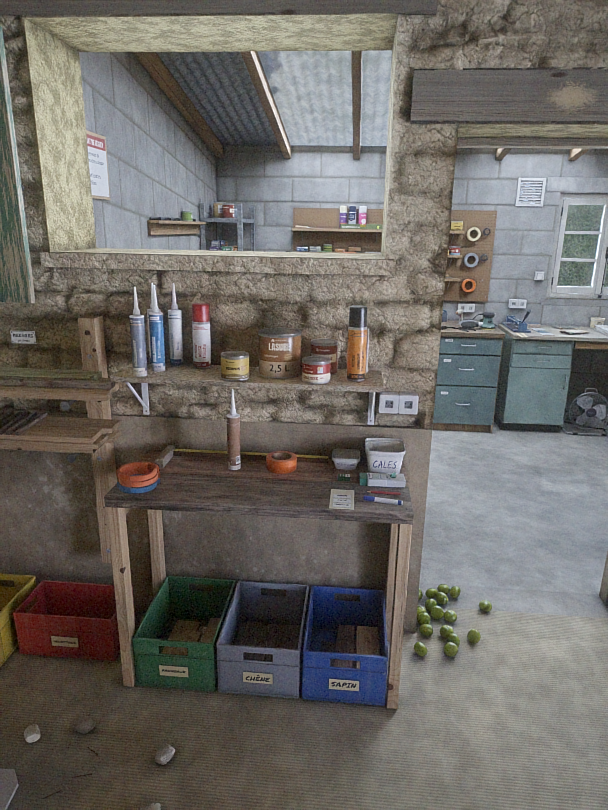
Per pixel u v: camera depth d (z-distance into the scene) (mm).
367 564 2454
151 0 1903
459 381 4891
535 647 2457
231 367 2005
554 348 4806
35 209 2164
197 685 2184
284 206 5204
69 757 1915
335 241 5211
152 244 3667
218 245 4820
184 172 4262
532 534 3369
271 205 5211
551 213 5026
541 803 1791
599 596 2804
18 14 1950
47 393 2063
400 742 1992
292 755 1936
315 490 2038
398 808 1766
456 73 1885
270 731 2025
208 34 2087
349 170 5068
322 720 2074
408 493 2028
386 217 2089
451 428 5058
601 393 5442
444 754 1949
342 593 2469
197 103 4216
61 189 2242
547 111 1895
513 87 1883
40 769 1871
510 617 2644
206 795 1796
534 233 5085
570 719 2098
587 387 5438
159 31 2064
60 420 2244
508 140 2195
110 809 1748
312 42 2156
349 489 2051
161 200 3799
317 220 5172
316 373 1985
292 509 1916
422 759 1930
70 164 2303
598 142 2169
